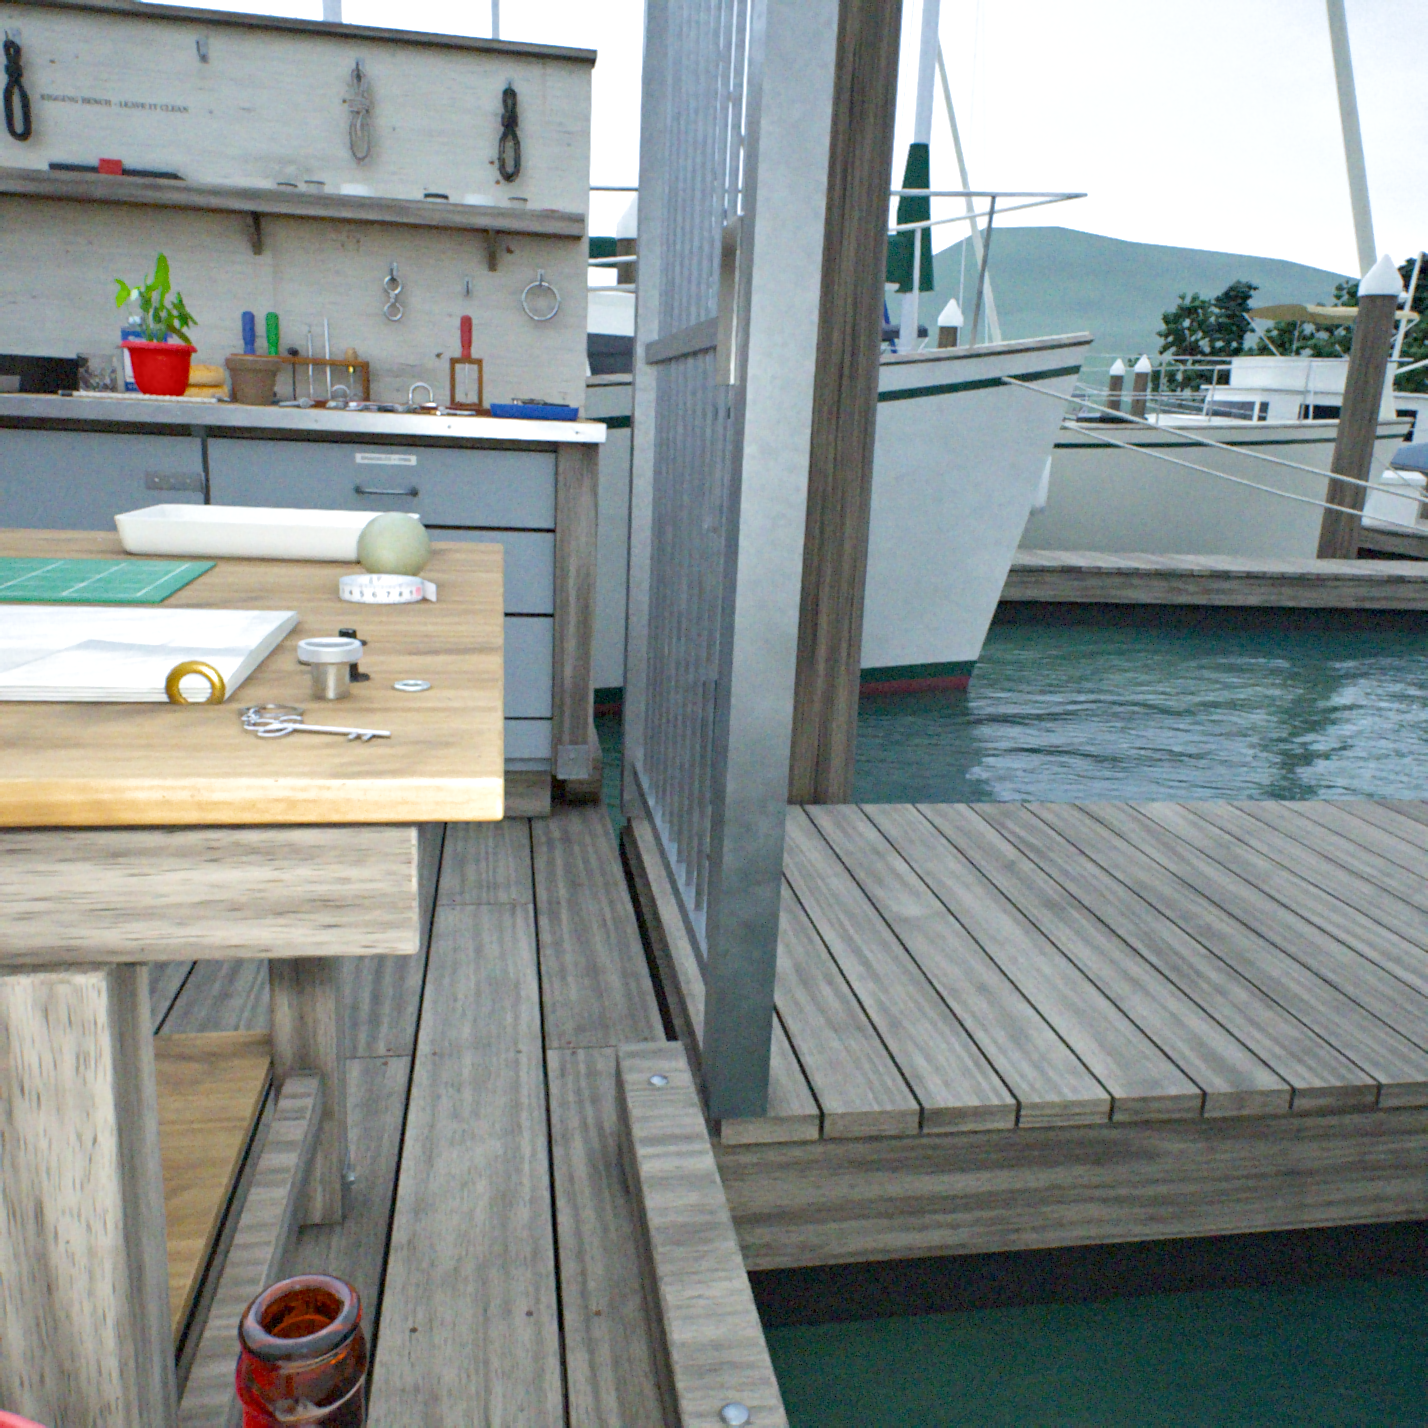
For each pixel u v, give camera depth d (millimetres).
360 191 2864
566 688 2705
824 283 2768
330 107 2920
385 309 3016
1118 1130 1811
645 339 2619
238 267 2970
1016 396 5979
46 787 488
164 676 629
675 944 2204
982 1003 2039
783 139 1372
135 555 1132
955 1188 1786
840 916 2365
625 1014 1943
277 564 1121
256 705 612
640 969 2101
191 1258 1033
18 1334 598
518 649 2680
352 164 2958
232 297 2984
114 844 558
